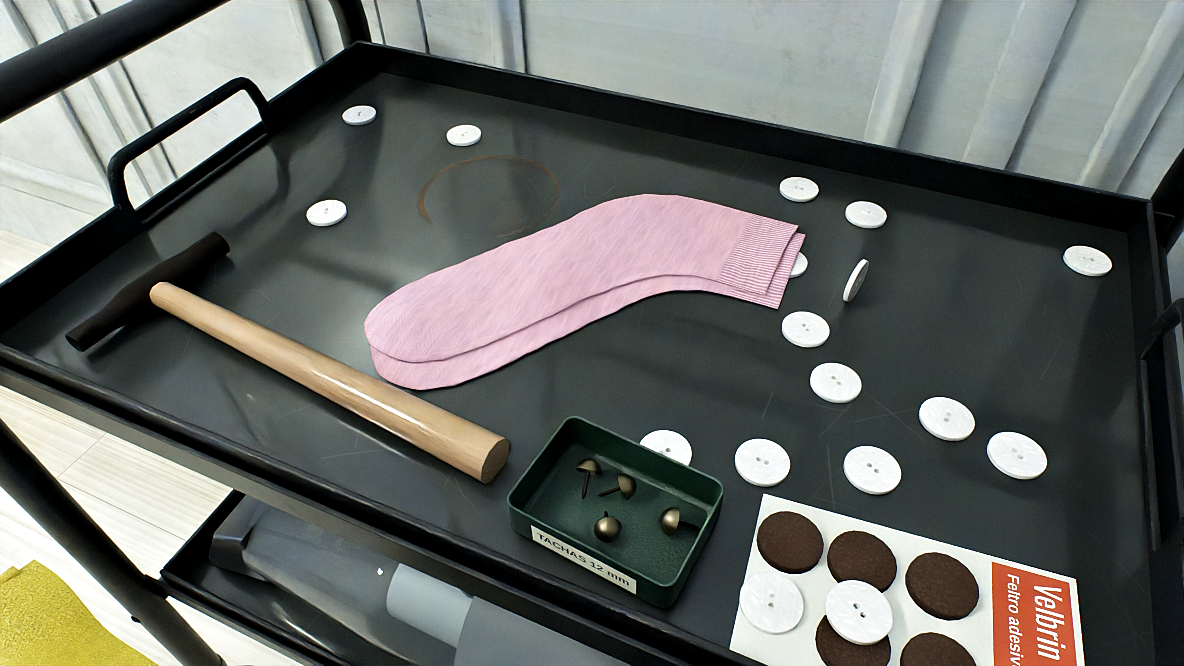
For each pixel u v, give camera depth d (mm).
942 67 515
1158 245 483
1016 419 377
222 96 522
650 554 328
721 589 318
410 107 604
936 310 432
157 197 510
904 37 505
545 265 455
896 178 518
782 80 567
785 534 329
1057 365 402
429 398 393
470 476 359
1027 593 313
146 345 424
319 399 394
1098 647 298
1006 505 343
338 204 508
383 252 477
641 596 311
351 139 572
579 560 319
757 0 536
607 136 568
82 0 827
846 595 306
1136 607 309
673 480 347
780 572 321
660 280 451
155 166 972
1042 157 526
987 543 330
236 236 491
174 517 922
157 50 840
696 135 560
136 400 365
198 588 589
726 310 435
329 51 736
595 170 537
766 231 477
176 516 923
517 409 387
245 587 614
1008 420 377
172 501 937
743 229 480
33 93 419
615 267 456
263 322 435
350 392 374
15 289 432
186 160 957
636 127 577
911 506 344
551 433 376
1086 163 508
